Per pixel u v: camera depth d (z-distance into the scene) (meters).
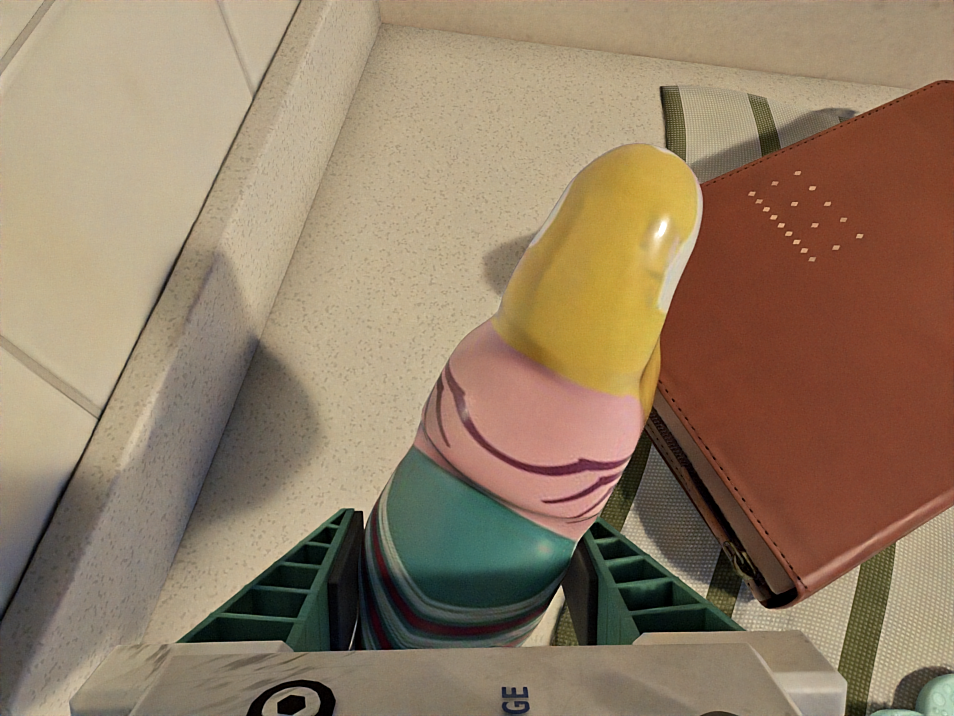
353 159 0.354
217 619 0.106
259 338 0.303
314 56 0.311
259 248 0.287
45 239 0.189
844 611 0.251
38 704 0.196
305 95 0.308
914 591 0.255
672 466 0.266
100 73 0.200
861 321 0.265
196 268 0.250
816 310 0.267
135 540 0.231
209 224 0.260
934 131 0.311
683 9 0.362
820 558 0.223
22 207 0.179
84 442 0.220
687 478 0.253
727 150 0.355
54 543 0.205
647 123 0.366
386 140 0.360
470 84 0.379
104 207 0.211
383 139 0.360
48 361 0.198
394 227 0.334
